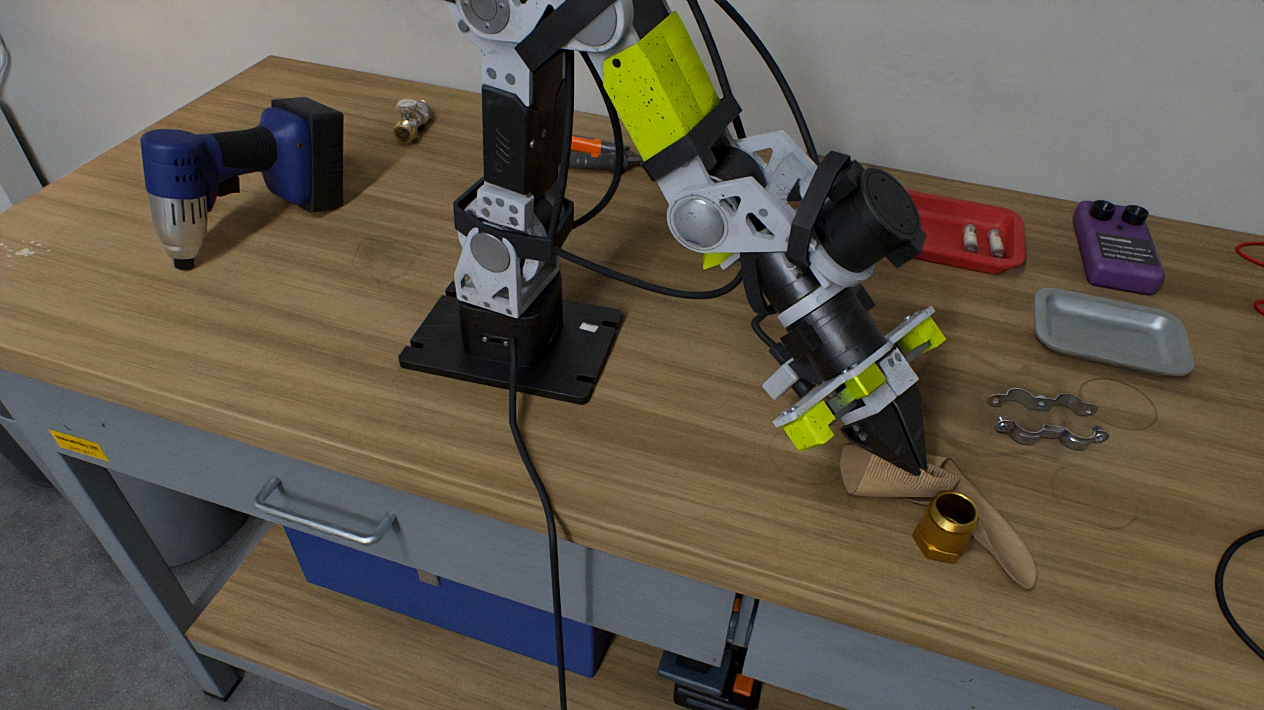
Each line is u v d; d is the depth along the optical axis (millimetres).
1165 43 887
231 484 856
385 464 678
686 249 905
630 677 1233
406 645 1260
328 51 1242
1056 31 913
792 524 636
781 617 689
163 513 1490
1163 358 786
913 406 602
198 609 1314
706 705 1168
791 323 591
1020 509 653
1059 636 572
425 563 831
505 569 786
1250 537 634
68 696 1407
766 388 656
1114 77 924
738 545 620
